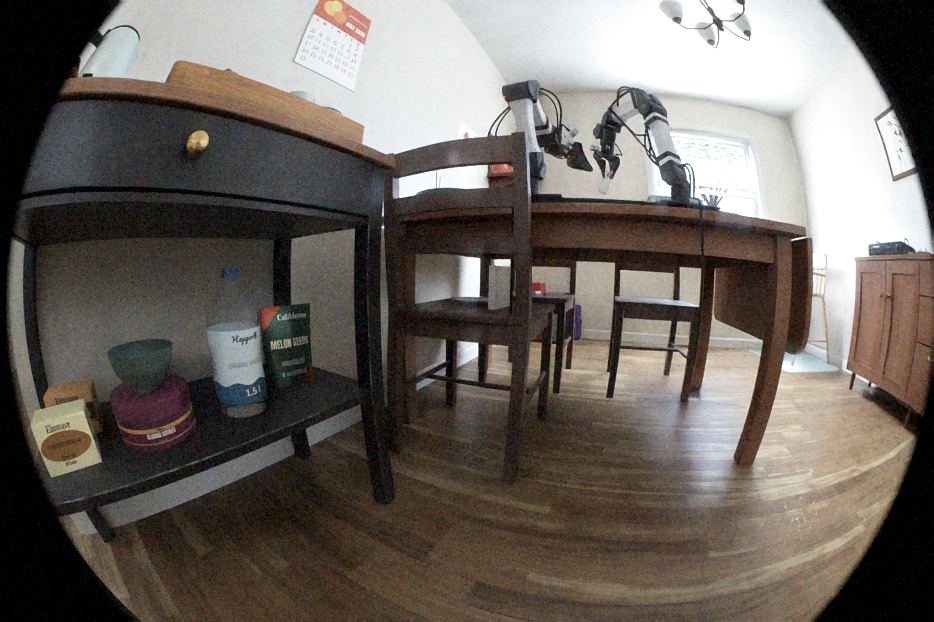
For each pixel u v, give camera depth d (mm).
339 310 1010
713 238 655
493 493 713
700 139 2133
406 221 976
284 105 344
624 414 1148
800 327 507
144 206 197
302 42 626
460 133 1707
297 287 839
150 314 410
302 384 596
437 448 943
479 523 596
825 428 547
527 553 491
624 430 1012
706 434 864
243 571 302
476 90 1867
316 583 349
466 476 792
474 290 2044
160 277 432
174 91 160
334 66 785
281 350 568
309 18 604
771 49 739
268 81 584
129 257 343
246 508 493
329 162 449
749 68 1129
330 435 951
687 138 2125
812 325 1574
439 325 839
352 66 860
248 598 241
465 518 613
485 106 2030
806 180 1441
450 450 934
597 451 891
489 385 987
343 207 496
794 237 513
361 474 758
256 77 541
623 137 2380
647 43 1448
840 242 1057
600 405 1262
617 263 1645
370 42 904
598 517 579
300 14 564
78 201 86
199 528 352
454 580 418
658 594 299
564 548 494
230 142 276
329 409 499
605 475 752
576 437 999
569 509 626
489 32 1687
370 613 309
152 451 219
